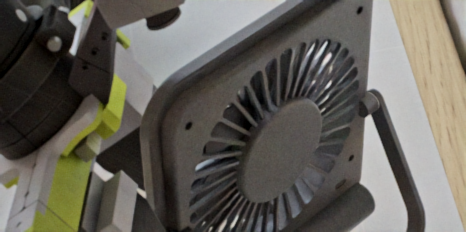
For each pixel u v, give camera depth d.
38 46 0.579
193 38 0.886
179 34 0.888
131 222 0.589
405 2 0.901
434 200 0.817
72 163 0.595
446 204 0.816
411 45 0.881
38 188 0.565
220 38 0.886
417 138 0.842
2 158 0.617
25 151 0.596
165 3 0.562
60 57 0.586
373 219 0.811
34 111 0.585
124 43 0.697
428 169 0.829
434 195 0.819
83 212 0.582
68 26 0.592
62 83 0.591
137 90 0.658
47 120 0.589
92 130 0.590
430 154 0.835
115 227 0.577
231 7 0.900
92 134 0.603
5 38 0.573
